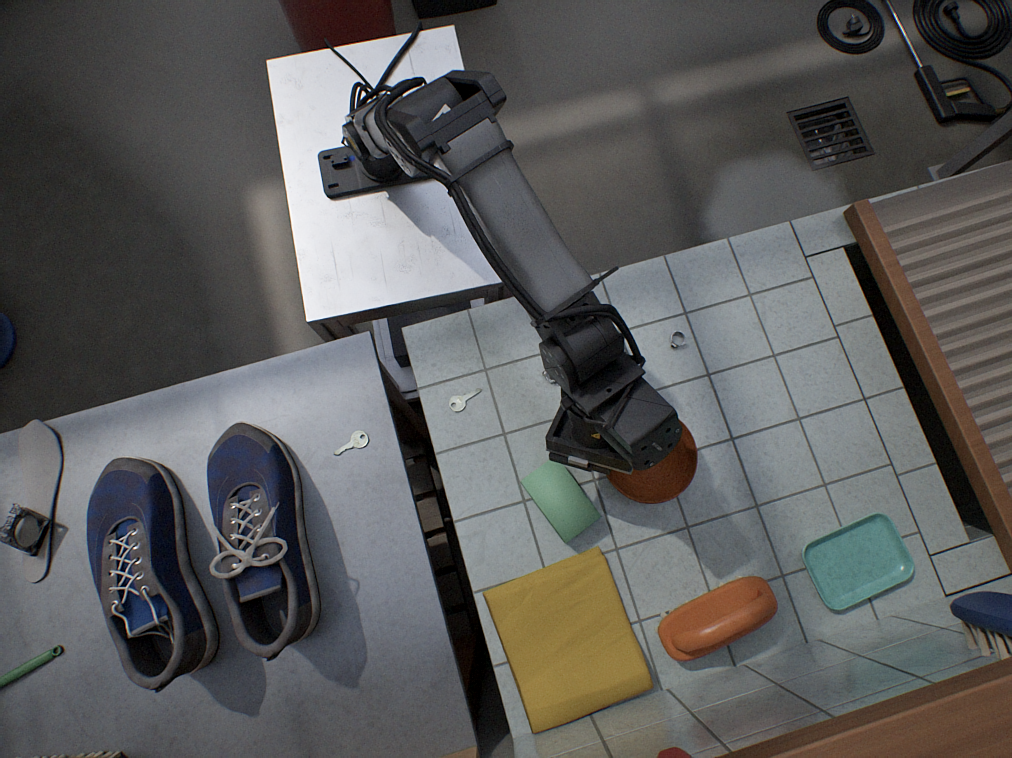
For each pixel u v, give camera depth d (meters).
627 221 1.777
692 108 1.855
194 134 1.839
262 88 1.871
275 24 1.920
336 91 0.969
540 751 0.695
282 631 0.741
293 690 0.759
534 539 0.817
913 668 0.617
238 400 0.835
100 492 0.753
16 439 0.824
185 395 0.836
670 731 0.644
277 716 0.752
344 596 0.782
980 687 0.259
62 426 0.828
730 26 1.916
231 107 1.858
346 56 0.982
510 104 1.858
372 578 0.786
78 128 1.845
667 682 0.778
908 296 0.854
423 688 0.759
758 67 1.885
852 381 0.860
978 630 0.513
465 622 1.342
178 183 1.805
